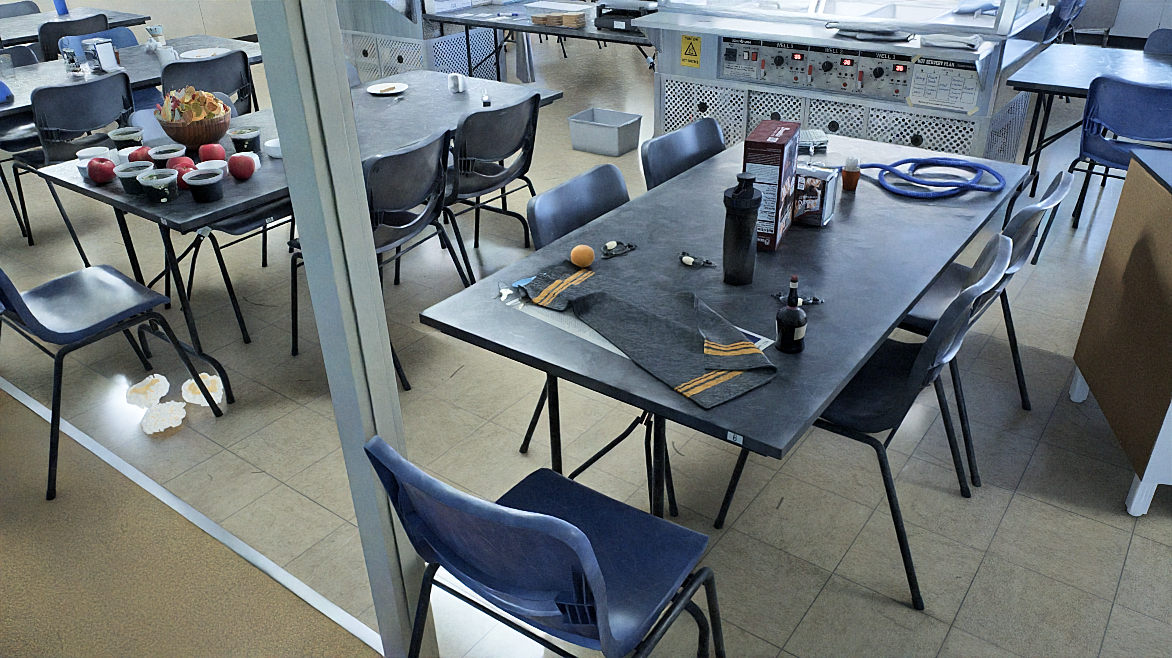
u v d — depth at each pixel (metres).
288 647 2.070
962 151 4.424
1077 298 3.523
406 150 2.806
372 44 6.159
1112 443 2.679
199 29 8.409
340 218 1.368
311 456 2.729
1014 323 3.356
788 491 2.521
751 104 4.547
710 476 2.590
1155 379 2.271
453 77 3.749
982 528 2.365
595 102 6.454
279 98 1.290
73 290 2.795
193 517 2.485
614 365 1.746
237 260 4.080
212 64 4.254
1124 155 3.514
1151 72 3.762
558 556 1.293
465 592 2.210
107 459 2.738
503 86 3.851
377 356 1.516
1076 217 4.116
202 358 2.981
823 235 2.296
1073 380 2.873
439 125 3.325
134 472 2.676
